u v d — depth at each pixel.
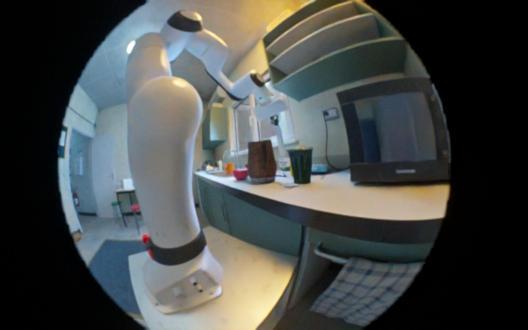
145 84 0.057
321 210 0.151
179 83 0.080
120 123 1.246
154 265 0.087
